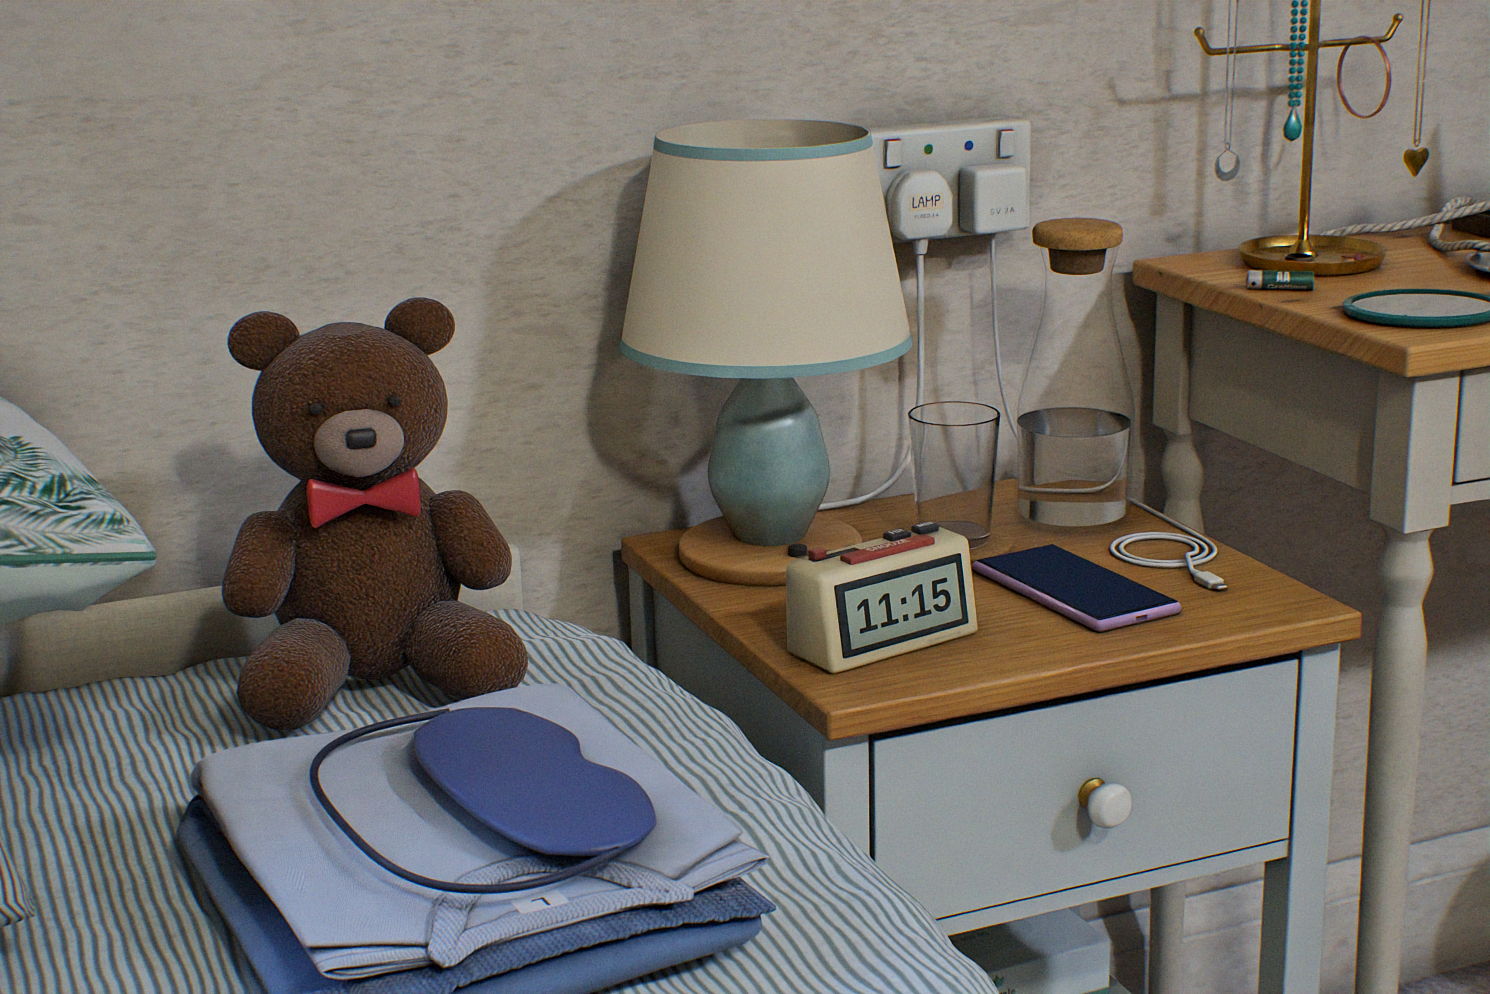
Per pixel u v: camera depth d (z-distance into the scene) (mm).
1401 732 1617
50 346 1517
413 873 1030
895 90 1711
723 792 1242
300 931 1003
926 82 1720
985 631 1485
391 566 1380
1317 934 1589
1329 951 2112
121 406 1546
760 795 1242
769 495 1581
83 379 1531
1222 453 1927
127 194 1509
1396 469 1560
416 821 1117
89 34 1472
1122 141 1803
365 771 1173
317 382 1334
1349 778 2086
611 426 1695
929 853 1437
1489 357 1534
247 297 1560
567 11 1594
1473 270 1740
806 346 1494
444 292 1615
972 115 1743
